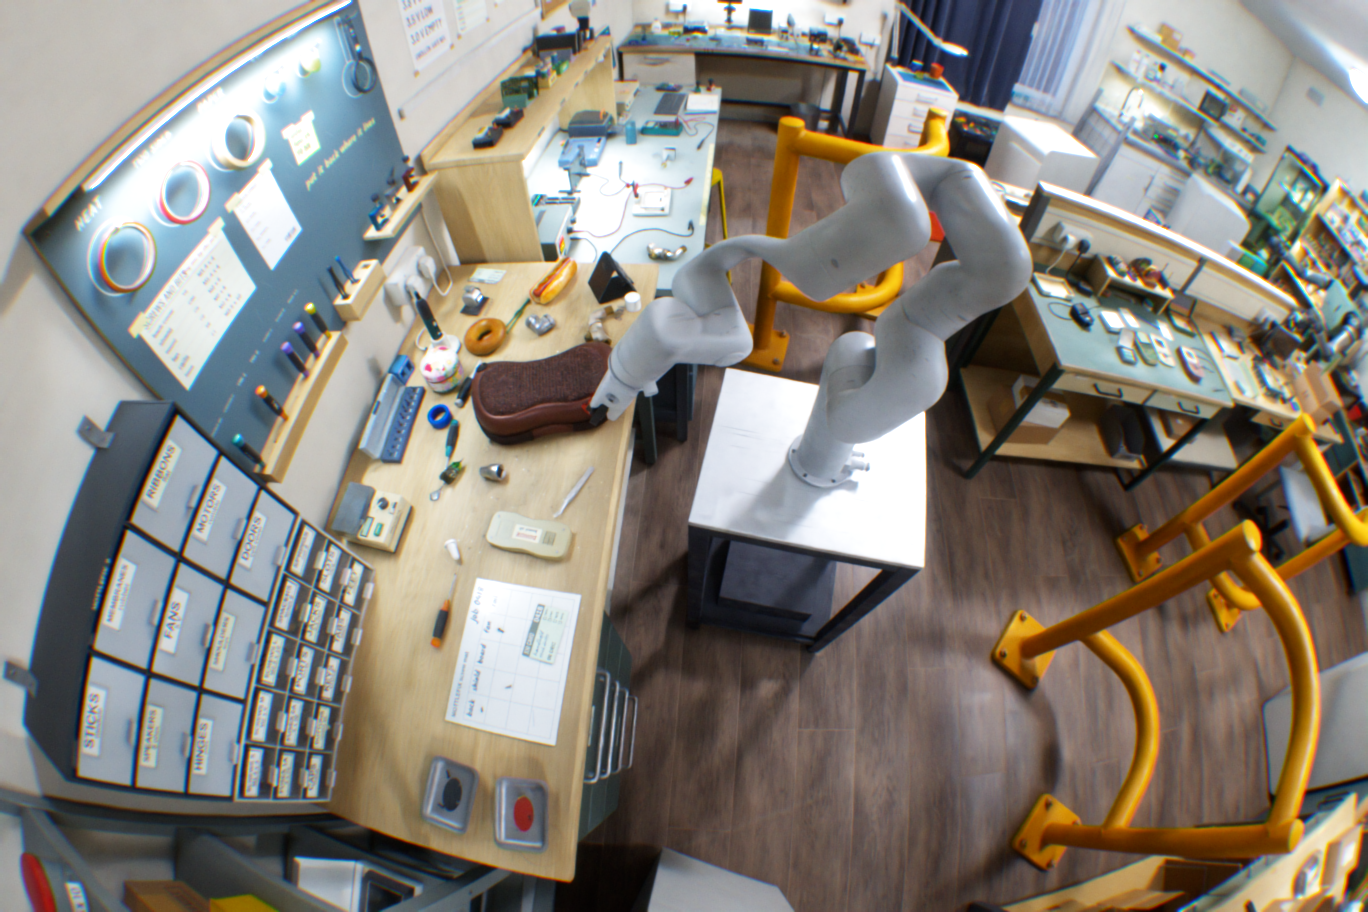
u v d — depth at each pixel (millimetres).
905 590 1764
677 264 1432
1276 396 1346
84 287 289
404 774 669
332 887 536
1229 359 1452
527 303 1172
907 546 910
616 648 1208
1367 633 1396
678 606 1732
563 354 980
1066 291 1501
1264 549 1797
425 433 992
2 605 181
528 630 803
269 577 560
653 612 1720
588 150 1750
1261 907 397
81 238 264
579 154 1597
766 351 2260
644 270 1239
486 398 931
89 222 269
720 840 1348
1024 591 1752
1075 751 1426
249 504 523
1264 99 1880
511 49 1339
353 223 833
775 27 2883
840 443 860
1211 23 1634
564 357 975
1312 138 1551
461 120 1123
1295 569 1204
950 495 1958
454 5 939
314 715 691
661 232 1511
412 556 860
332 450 899
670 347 594
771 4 2725
